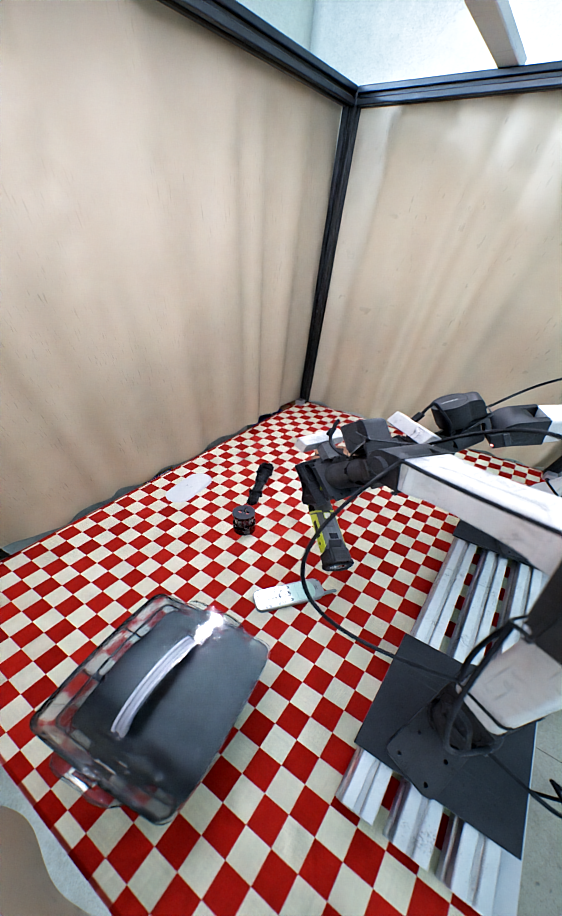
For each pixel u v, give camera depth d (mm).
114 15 373
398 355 1010
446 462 334
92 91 395
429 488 330
